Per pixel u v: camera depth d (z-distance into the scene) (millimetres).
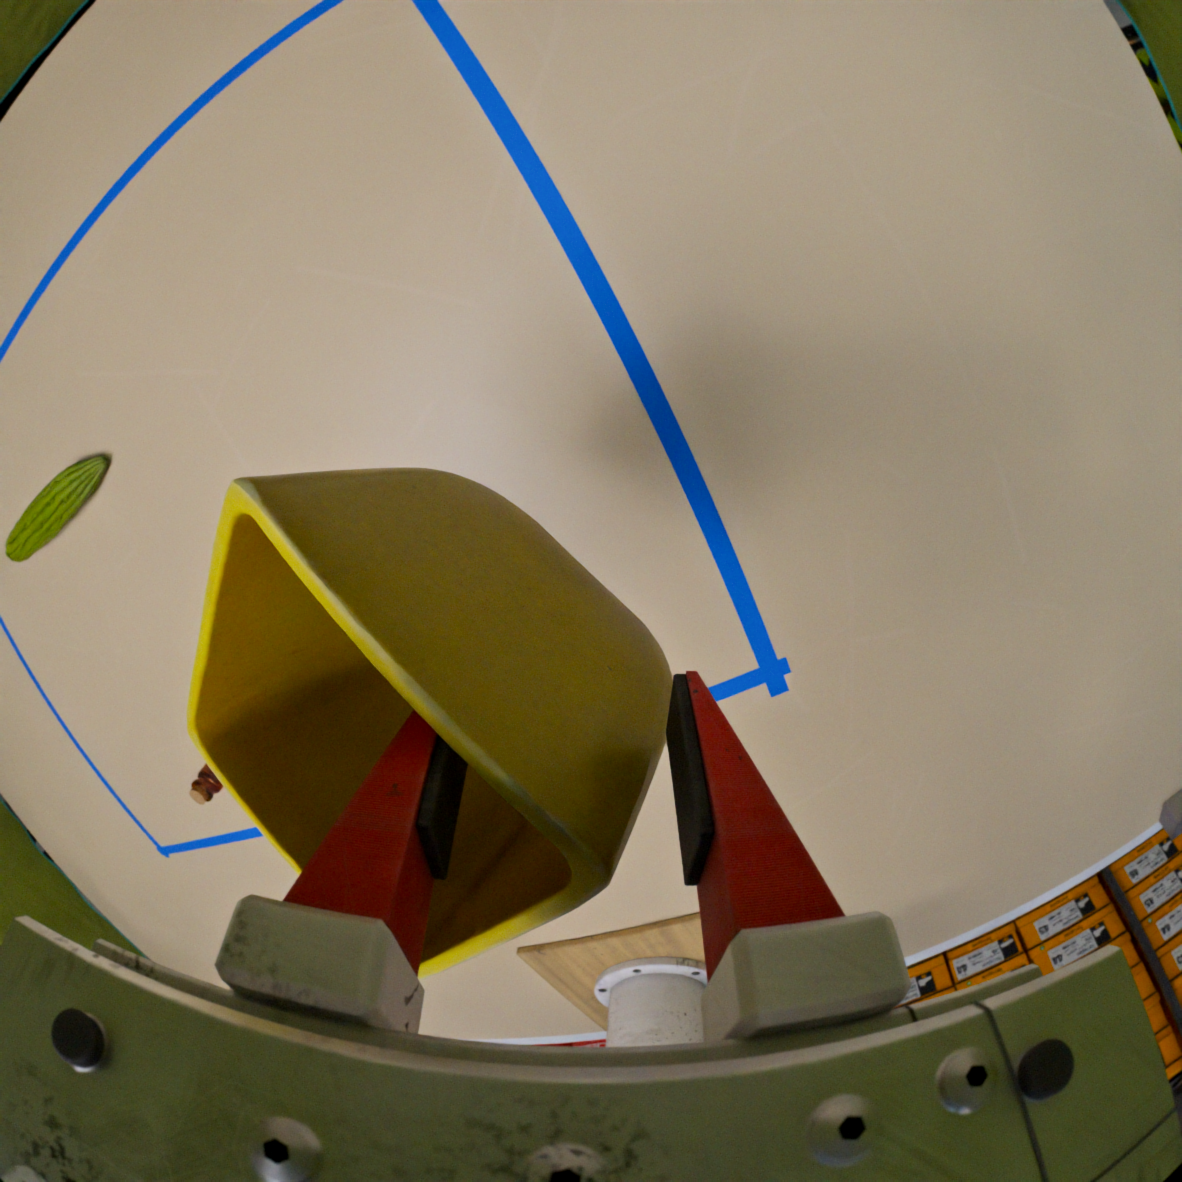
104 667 412
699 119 230
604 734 96
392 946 53
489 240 266
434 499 118
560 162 246
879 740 363
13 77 176
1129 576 296
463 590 102
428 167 250
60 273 274
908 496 298
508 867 126
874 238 245
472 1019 582
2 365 304
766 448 297
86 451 330
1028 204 218
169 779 459
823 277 258
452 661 87
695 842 71
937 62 191
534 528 147
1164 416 248
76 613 393
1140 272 215
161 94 221
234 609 107
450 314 283
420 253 270
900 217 238
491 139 243
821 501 305
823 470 298
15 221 251
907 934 457
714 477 306
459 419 305
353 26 211
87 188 247
